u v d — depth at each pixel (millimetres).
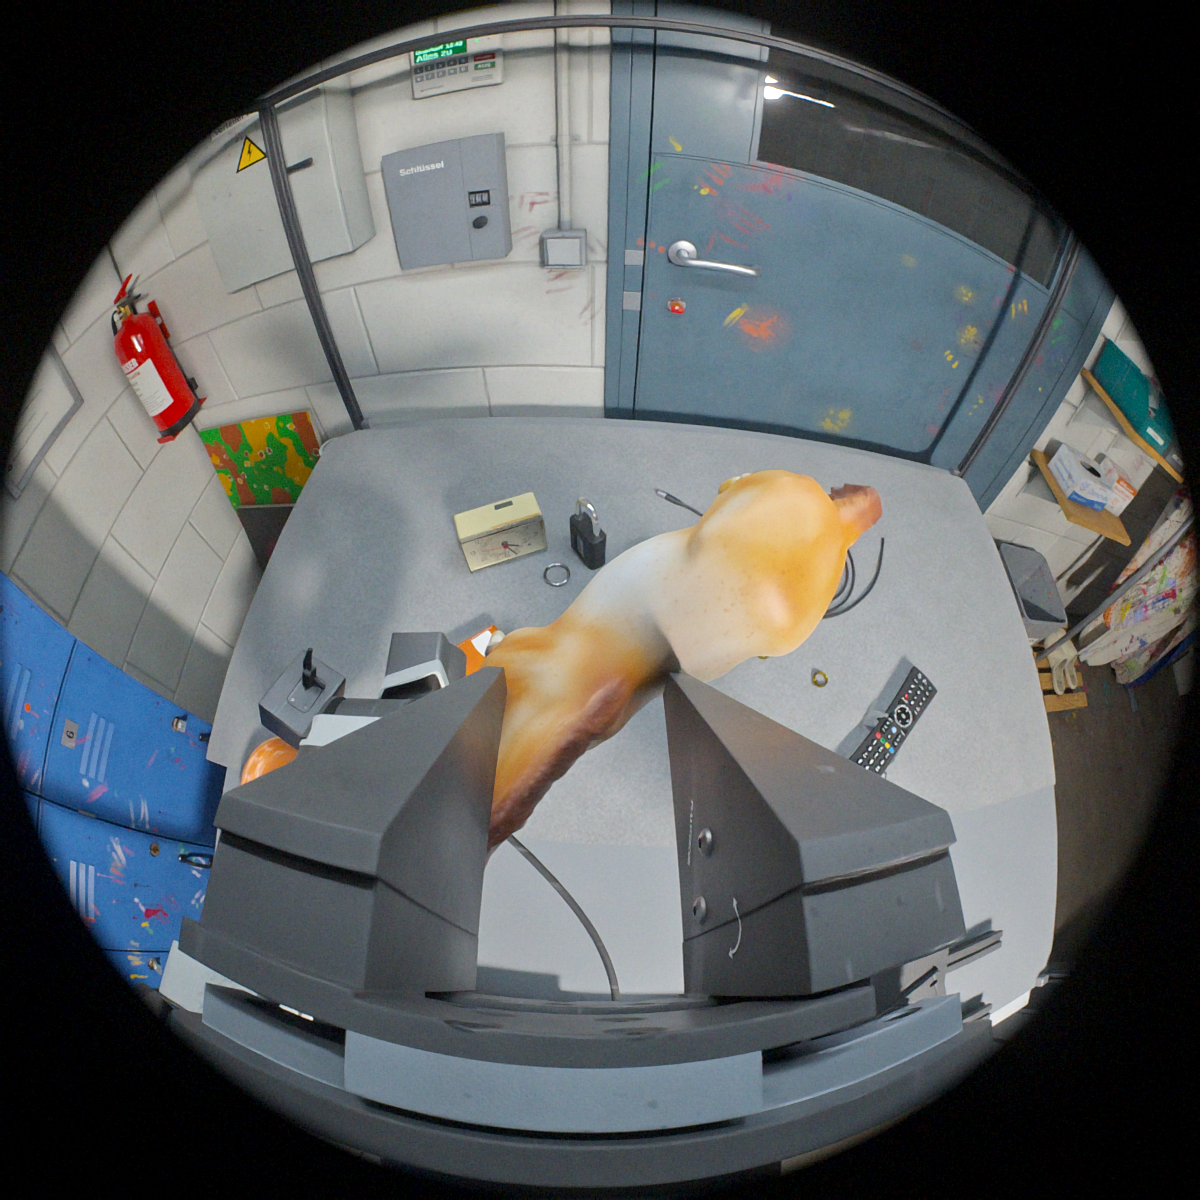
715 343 823
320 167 408
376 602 636
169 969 67
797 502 128
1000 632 609
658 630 131
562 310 802
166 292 594
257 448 1082
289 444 1077
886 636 611
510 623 621
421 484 752
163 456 907
